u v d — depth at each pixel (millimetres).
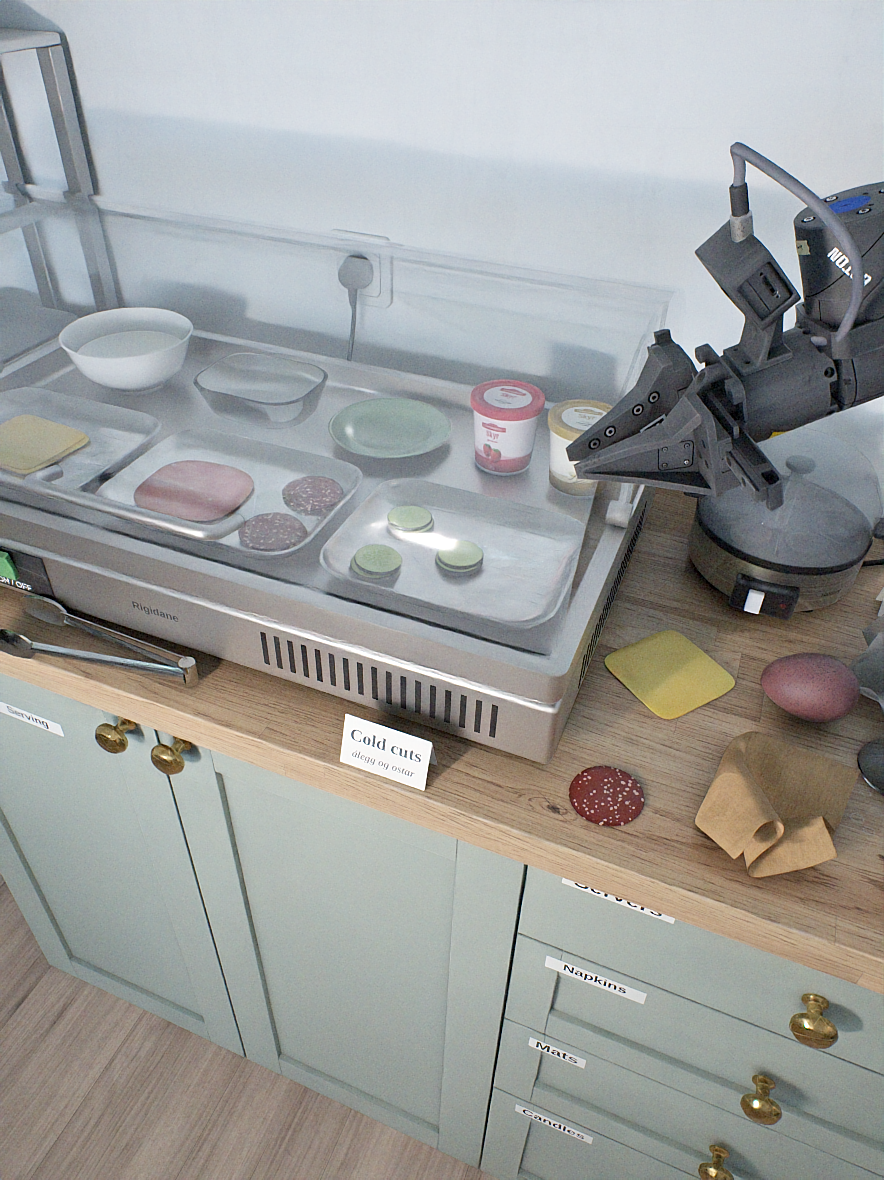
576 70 826
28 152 1122
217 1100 1314
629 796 675
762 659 806
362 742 684
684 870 628
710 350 506
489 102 873
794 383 484
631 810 665
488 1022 896
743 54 769
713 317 912
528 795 676
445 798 672
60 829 1053
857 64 742
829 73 753
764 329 461
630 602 867
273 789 789
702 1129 870
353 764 694
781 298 450
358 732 682
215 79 969
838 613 862
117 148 1068
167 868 980
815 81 760
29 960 1477
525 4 811
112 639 790
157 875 1002
